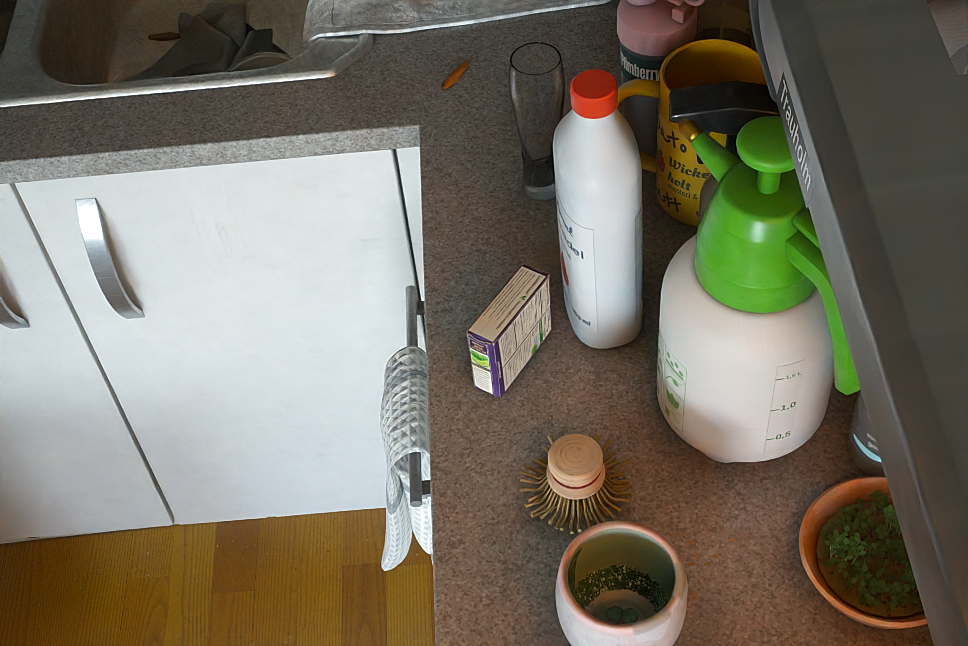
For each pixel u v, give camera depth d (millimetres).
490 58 1395
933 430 292
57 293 1540
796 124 379
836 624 973
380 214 1468
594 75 970
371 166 1412
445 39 1420
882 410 315
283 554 2078
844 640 965
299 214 1462
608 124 978
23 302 1549
